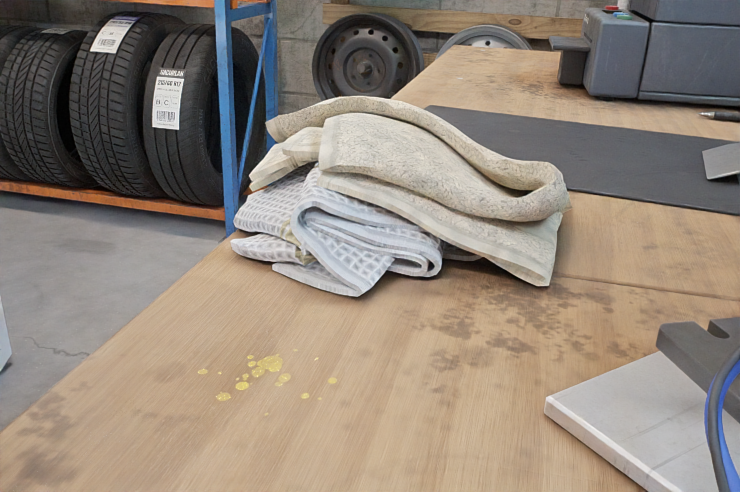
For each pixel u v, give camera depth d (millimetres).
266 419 263
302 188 410
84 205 2942
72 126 2480
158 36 2553
